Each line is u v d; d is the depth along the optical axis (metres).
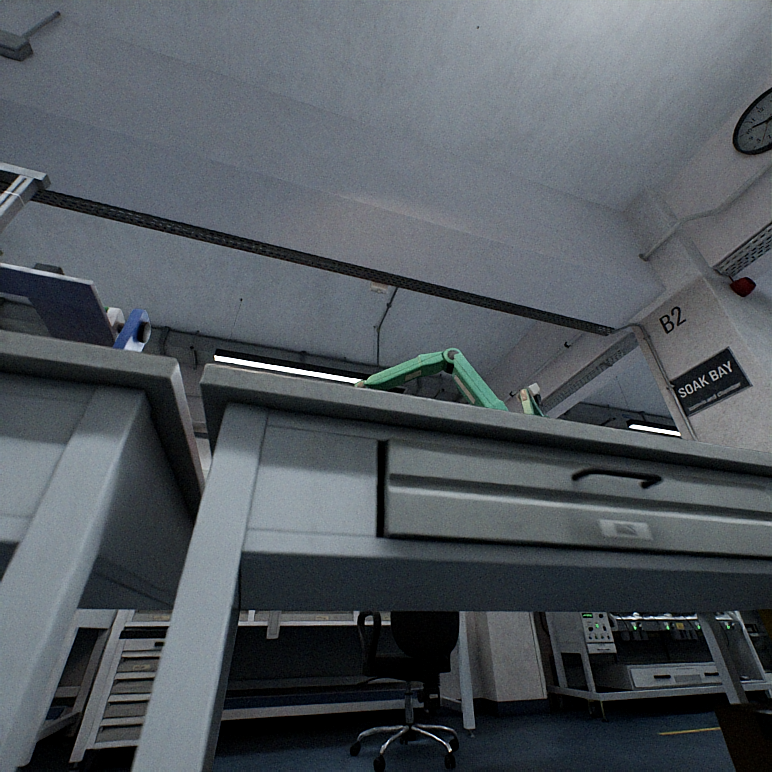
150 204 1.892
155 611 2.440
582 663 3.609
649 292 2.415
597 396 5.065
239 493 0.428
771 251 2.199
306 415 0.508
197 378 4.072
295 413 0.505
